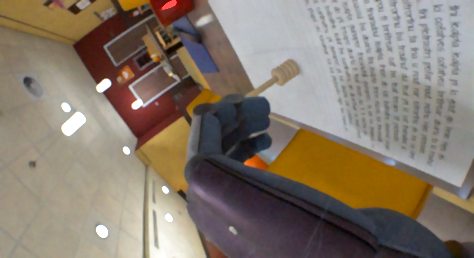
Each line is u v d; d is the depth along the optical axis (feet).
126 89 18.841
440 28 0.174
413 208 0.967
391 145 0.412
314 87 0.590
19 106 5.349
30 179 4.471
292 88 0.714
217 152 0.204
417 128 0.312
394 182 1.241
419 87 0.266
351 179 1.616
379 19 0.267
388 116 0.379
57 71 10.137
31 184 4.408
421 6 0.183
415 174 0.369
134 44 18.190
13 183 3.614
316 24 0.416
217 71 1.447
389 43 0.279
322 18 0.388
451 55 0.178
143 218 11.048
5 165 3.581
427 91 0.253
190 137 0.218
